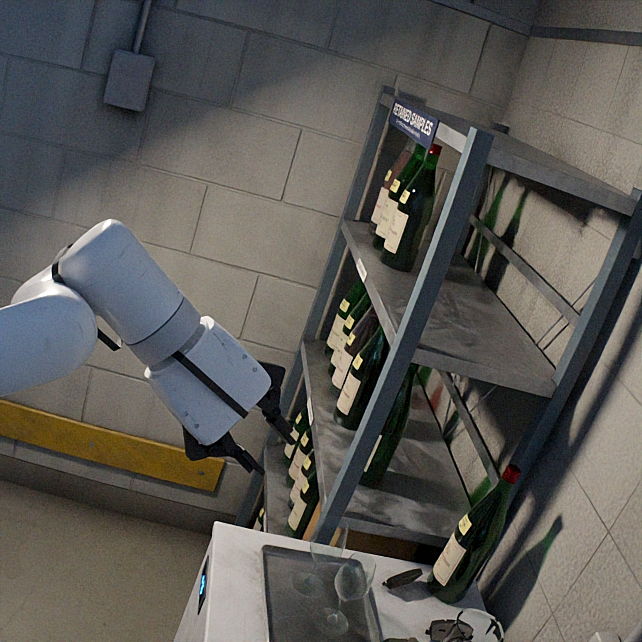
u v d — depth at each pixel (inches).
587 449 44.96
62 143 81.11
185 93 77.78
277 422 28.72
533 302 59.19
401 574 49.09
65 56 77.21
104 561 90.91
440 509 57.58
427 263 45.95
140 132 79.89
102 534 95.73
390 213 67.76
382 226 68.68
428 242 78.87
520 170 42.57
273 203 81.70
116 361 91.26
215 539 50.92
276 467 85.79
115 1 74.44
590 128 54.53
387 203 68.16
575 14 60.34
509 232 67.75
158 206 83.03
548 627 42.46
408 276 63.73
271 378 28.96
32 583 83.86
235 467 95.94
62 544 91.82
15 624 77.04
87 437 95.24
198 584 53.05
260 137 78.93
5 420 95.48
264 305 86.58
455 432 69.01
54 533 93.38
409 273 64.75
